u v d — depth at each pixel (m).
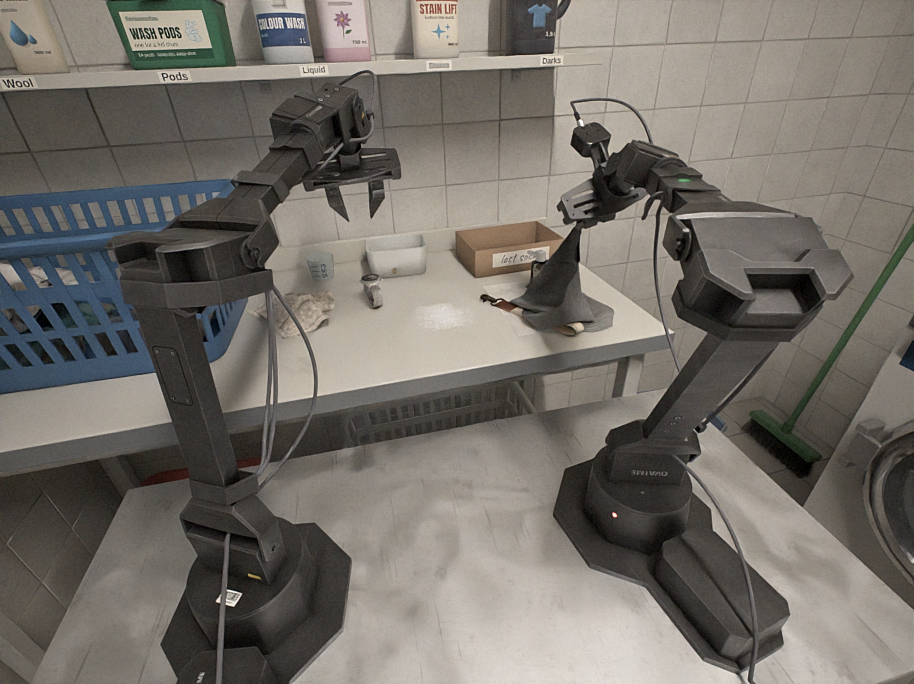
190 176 1.049
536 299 0.928
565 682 0.458
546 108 1.169
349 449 0.757
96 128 0.962
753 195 1.466
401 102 1.080
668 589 0.519
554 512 0.624
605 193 0.674
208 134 1.017
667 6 1.118
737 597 0.473
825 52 1.280
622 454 0.547
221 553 0.466
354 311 0.955
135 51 0.767
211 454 0.410
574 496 0.645
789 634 0.488
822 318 1.702
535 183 1.264
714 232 0.333
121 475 1.328
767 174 1.439
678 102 1.248
